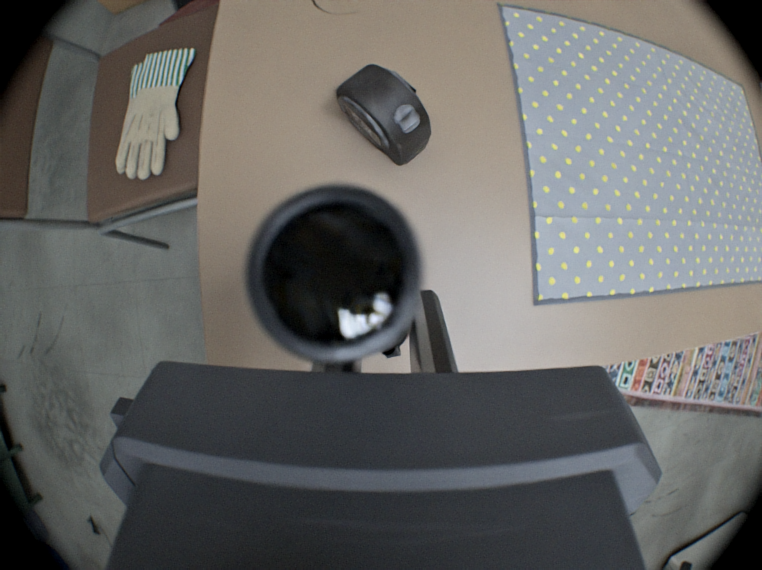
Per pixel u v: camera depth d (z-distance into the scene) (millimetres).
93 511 1106
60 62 981
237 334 312
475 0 293
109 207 588
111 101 574
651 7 290
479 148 303
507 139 303
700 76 294
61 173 1018
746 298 313
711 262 309
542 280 309
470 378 70
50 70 982
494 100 300
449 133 302
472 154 304
